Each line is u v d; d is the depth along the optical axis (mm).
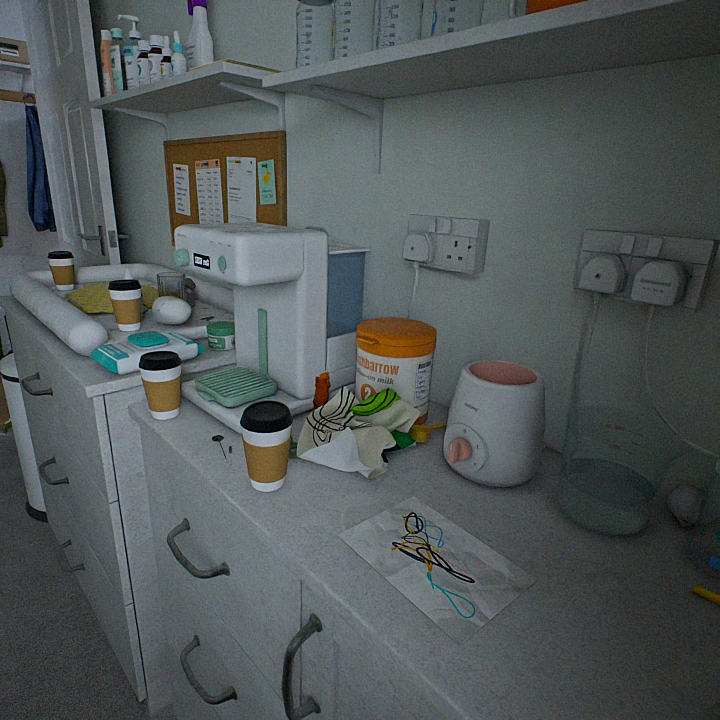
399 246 936
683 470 651
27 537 1739
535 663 414
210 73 937
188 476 739
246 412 607
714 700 389
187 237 765
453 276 859
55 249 3519
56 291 1410
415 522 582
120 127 1817
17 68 2995
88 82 1567
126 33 1620
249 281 694
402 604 468
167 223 1684
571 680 401
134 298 1046
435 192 851
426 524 580
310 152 1069
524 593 486
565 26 469
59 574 1583
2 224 3144
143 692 1136
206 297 1331
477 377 645
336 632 510
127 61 1269
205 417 823
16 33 3060
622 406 692
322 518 585
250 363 916
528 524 588
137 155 1754
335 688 550
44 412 1301
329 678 541
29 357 1300
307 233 750
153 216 1759
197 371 992
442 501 625
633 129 614
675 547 559
